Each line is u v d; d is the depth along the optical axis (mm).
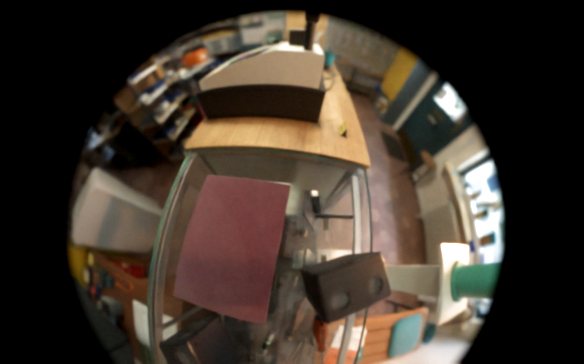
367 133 1617
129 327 322
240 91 235
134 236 846
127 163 1417
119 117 585
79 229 311
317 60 155
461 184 737
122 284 370
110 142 654
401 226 1273
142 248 994
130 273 831
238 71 187
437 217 985
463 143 566
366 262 135
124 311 339
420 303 1062
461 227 742
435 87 591
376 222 1269
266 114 307
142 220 862
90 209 370
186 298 201
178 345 104
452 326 576
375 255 137
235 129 304
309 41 126
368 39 787
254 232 235
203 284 210
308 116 299
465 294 143
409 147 1466
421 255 1199
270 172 408
